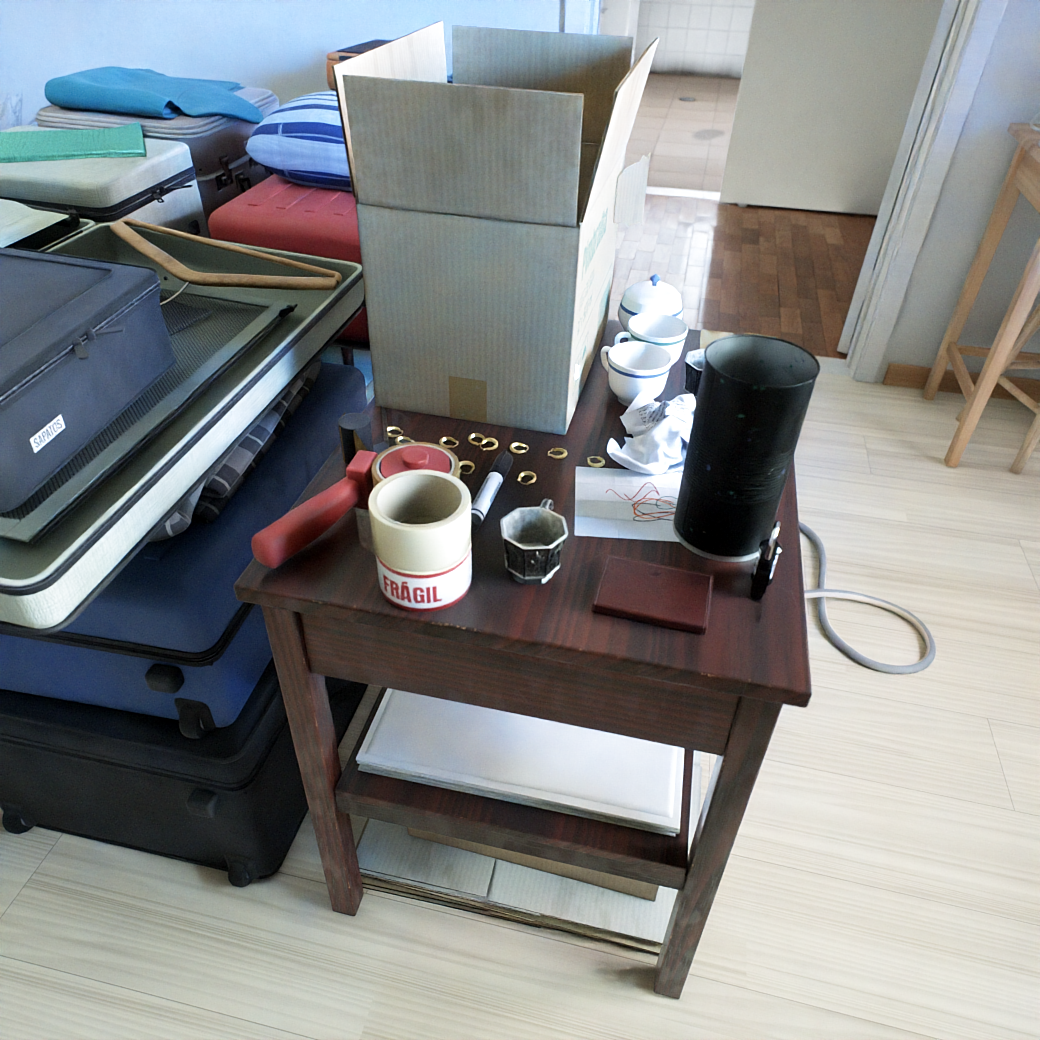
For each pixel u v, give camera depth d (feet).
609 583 2.506
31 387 2.622
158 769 3.509
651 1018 3.560
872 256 7.991
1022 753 4.706
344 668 2.755
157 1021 3.510
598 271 3.379
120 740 3.461
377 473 2.707
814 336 8.992
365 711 4.808
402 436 3.175
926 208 7.111
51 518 2.657
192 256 4.301
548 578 2.567
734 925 3.883
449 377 3.207
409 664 2.663
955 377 7.940
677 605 2.438
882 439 7.341
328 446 4.054
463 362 3.154
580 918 3.757
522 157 2.614
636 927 3.732
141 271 3.197
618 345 3.434
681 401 3.328
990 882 4.093
